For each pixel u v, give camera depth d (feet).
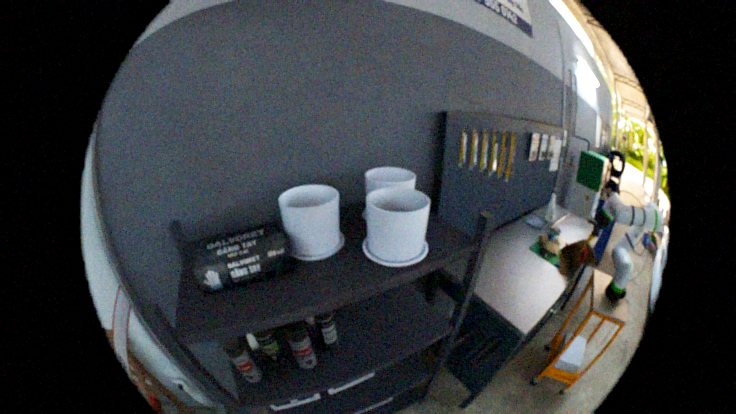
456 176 3.546
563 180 6.795
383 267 1.934
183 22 1.176
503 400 3.797
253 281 1.697
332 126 2.597
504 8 2.868
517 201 4.860
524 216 5.311
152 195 1.806
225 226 2.413
